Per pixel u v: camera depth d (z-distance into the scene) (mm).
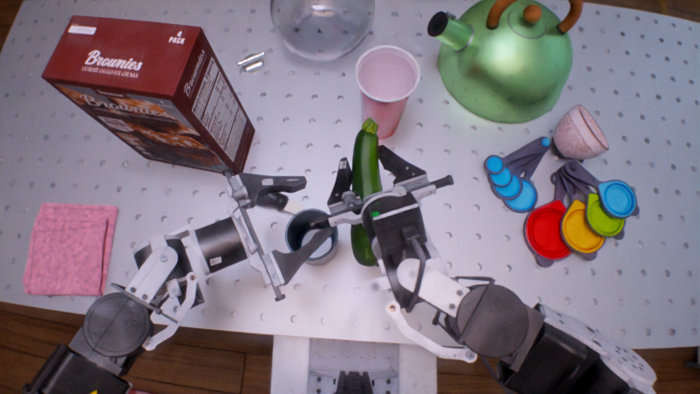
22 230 682
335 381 760
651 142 689
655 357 1220
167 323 628
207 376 1265
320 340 833
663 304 605
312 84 745
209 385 1256
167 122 508
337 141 709
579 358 308
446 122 713
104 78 436
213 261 428
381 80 649
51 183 707
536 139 673
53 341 1308
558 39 621
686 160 676
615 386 306
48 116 750
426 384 809
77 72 440
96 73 438
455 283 342
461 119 714
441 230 656
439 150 698
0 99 770
